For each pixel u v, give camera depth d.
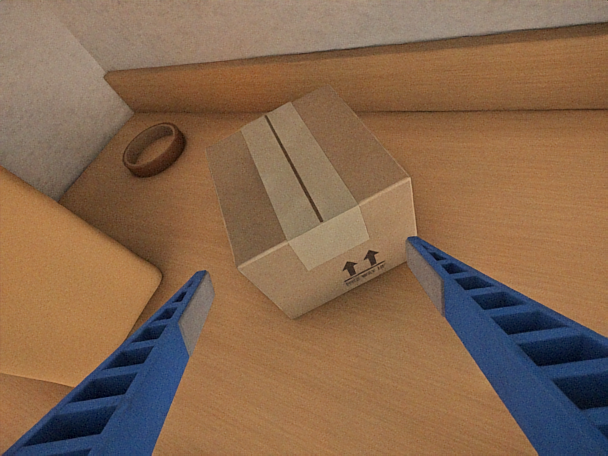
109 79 0.536
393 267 0.277
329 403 0.238
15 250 0.238
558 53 0.276
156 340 0.099
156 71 0.485
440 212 0.294
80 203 0.483
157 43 0.462
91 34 0.496
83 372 0.291
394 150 0.352
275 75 0.403
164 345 0.097
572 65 0.280
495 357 0.081
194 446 0.251
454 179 0.309
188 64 0.464
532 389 0.067
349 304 0.274
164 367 0.095
